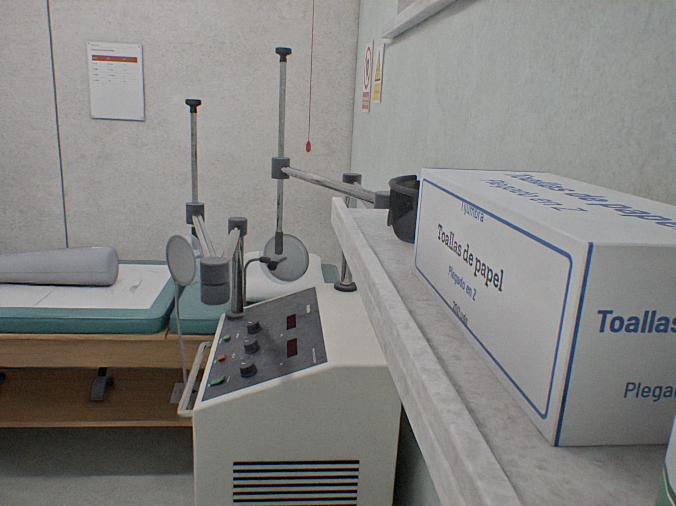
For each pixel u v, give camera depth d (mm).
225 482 1107
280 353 1179
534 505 182
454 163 954
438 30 1075
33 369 2300
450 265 341
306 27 2235
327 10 2225
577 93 559
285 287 1857
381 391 1083
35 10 2137
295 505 1134
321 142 2361
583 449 214
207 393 1104
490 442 215
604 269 196
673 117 420
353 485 1133
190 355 1807
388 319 314
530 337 233
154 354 1796
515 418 233
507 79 735
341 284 1490
